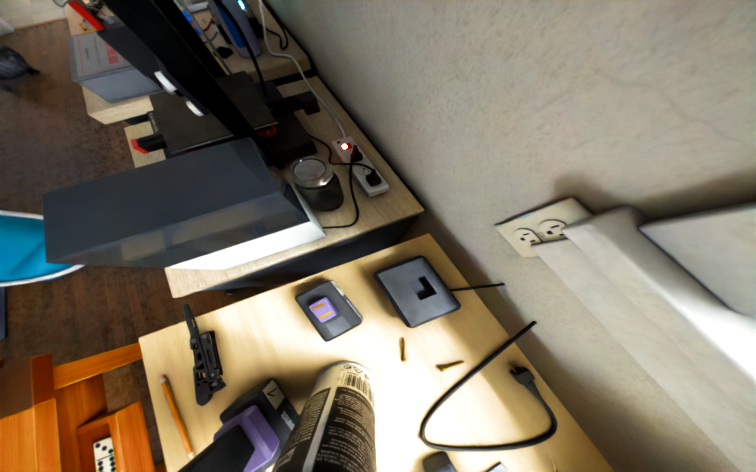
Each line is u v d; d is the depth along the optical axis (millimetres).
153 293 1108
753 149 99
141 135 548
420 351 330
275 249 398
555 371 367
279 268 529
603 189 159
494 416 301
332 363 328
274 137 469
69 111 1579
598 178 158
